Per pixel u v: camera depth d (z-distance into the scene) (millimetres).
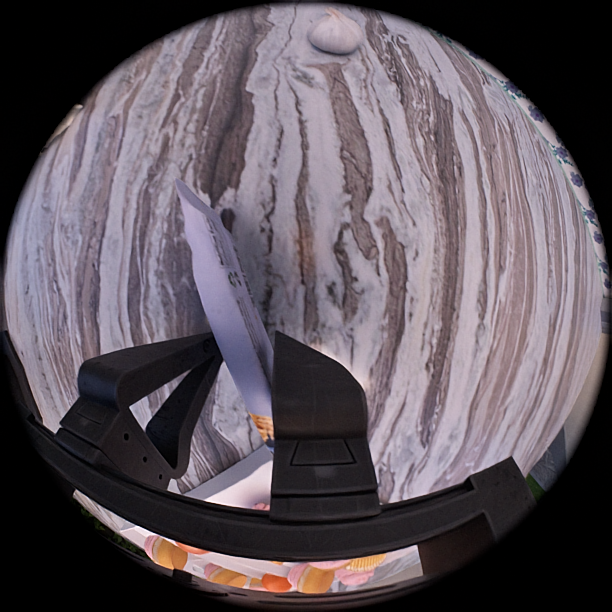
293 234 138
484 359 157
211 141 126
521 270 149
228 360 92
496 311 152
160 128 121
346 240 140
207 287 87
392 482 169
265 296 142
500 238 144
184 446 69
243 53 112
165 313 140
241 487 158
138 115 116
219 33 102
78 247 129
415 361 152
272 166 132
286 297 143
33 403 138
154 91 112
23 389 132
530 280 150
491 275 147
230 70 115
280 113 126
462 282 147
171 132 122
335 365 60
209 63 112
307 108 126
